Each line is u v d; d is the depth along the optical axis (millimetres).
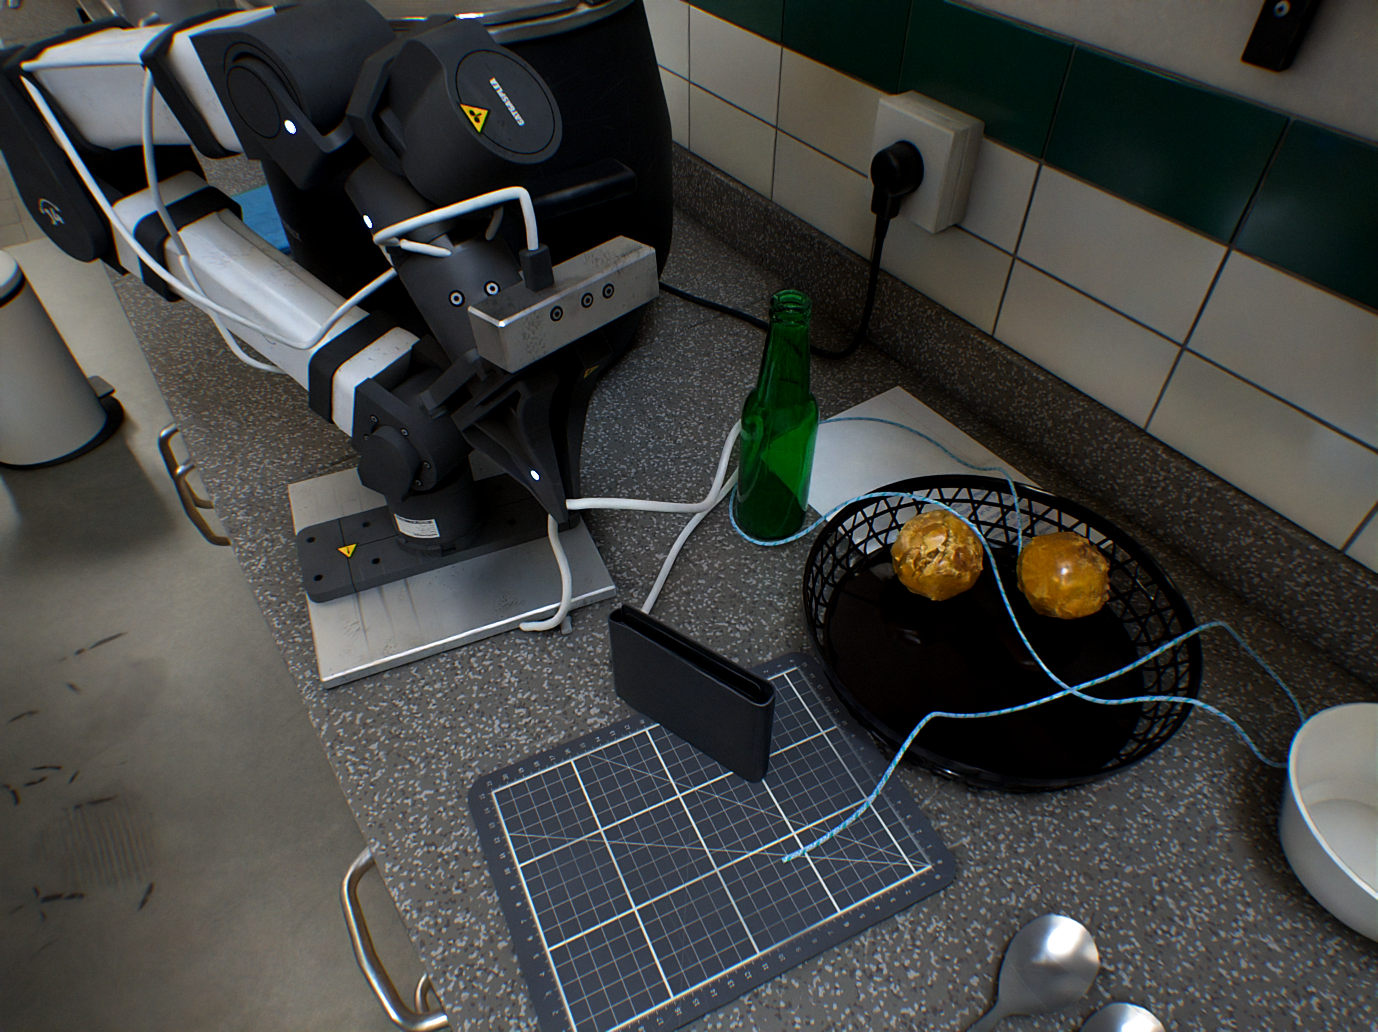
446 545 643
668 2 930
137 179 576
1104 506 713
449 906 490
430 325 459
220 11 458
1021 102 640
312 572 630
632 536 687
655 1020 448
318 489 704
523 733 566
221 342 866
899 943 478
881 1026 450
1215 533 642
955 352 782
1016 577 656
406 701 582
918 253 783
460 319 445
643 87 665
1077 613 595
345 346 555
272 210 1044
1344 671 602
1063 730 565
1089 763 549
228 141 452
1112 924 485
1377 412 530
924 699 580
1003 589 625
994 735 562
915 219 722
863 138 781
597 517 701
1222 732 569
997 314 741
